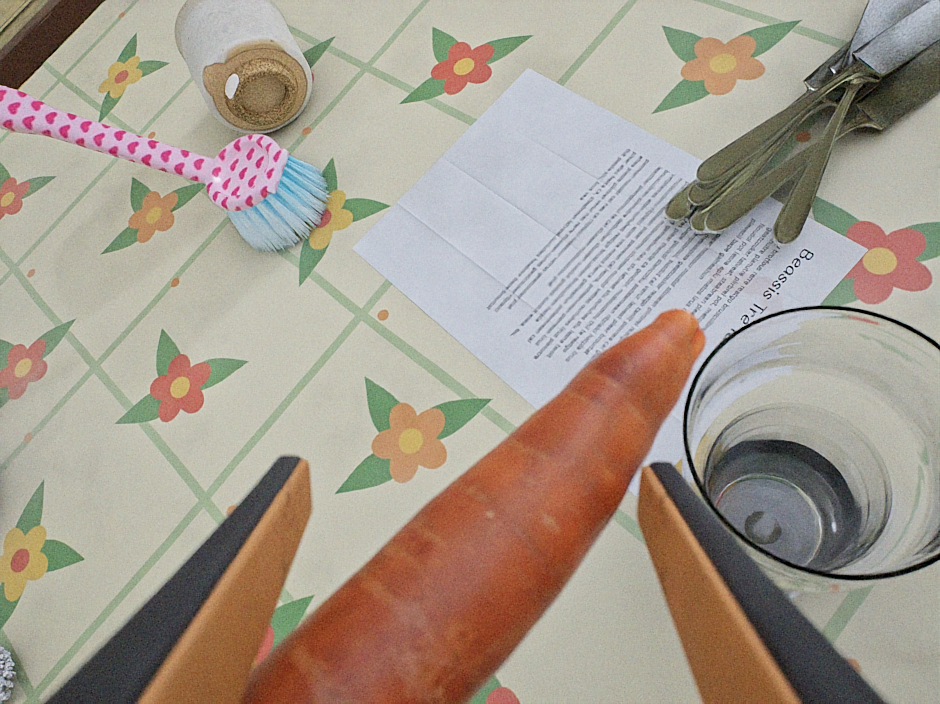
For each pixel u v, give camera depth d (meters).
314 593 0.348
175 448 0.410
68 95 0.592
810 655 0.053
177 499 0.396
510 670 0.305
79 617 0.386
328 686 0.071
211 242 0.468
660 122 0.391
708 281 0.346
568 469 0.088
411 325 0.391
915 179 0.333
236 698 0.066
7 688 0.383
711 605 0.065
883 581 0.274
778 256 0.339
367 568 0.083
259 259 0.448
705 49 0.401
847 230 0.334
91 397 0.448
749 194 0.338
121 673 0.050
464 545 0.080
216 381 0.420
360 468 0.367
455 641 0.076
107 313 0.473
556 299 0.368
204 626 0.058
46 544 0.413
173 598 0.060
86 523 0.410
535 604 0.081
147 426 0.424
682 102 0.392
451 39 0.471
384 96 0.470
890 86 0.344
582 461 0.089
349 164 0.456
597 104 0.410
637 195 0.377
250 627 0.070
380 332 0.396
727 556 0.068
